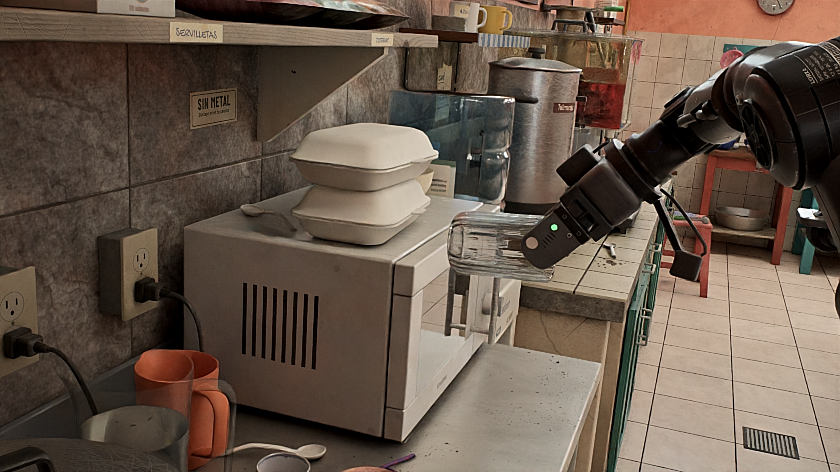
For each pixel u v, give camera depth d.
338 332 1.126
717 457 3.068
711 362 4.002
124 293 1.084
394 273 1.080
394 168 1.117
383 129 1.212
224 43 0.814
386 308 1.094
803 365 4.051
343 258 1.100
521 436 1.204
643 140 0.737
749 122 0.454
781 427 3.355
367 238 1.124
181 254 1.271
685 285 5.280
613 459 2.718
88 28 0.636
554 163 2.007
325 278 1.116
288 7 1.004
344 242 1.151
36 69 0.946
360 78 1.817
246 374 1.192
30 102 0.945
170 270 1.250
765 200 6.409
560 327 1.968
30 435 0.996
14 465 0.547
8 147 0.924
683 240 6.523
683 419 3.363
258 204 1.348
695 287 5.251
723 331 4.460
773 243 6.369
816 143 0.412
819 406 3.585
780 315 4.809
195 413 1.024
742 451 3.128
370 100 1.888
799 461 3.083
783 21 6.110
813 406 3.581
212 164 1.316
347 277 1.104
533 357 1.505
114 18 0.662
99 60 1.041
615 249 2.345
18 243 0.959
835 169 0.417
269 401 1.189
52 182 0.995
